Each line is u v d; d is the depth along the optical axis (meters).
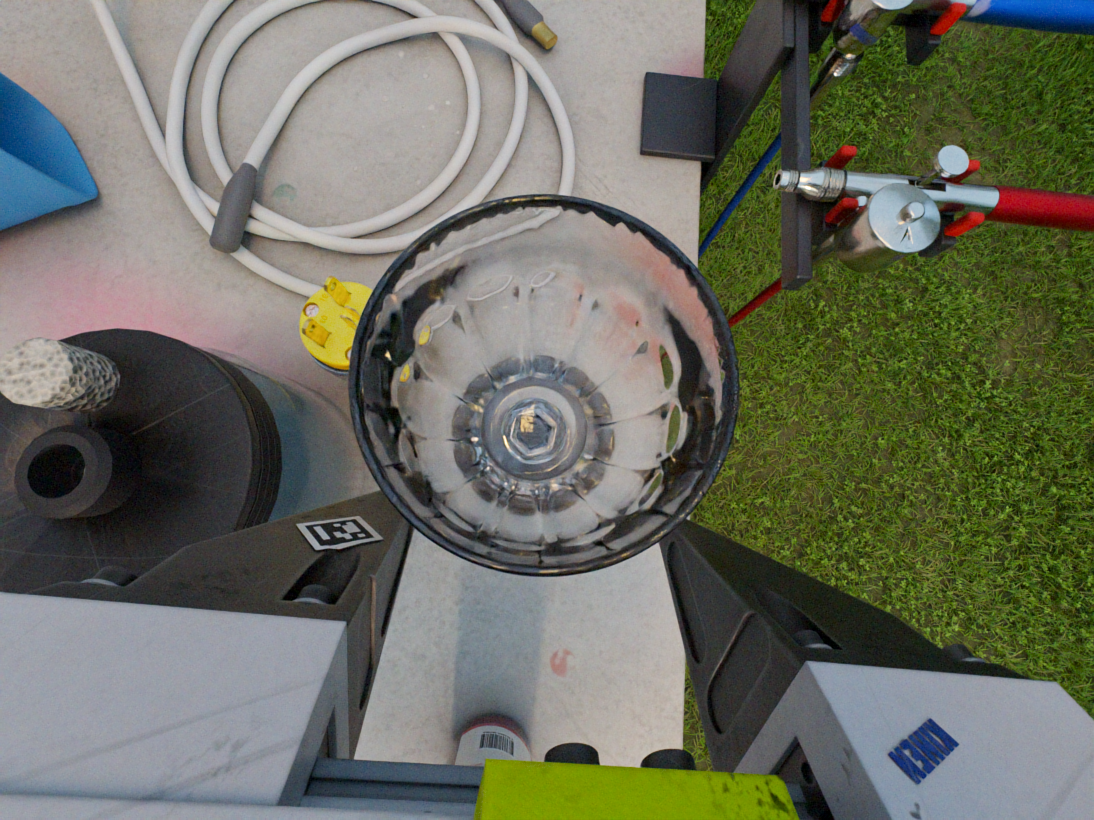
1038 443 1.046
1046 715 0.070
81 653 0.055
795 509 0.996
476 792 0.063
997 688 0.072
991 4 0.193
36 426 0.136
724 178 1.126
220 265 0.244
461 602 0.221
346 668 0.068
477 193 0.250
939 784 0.058
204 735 0.050
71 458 0.133
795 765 0.072
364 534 0.093
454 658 0.217
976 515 1.011
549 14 0.281
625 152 0.267
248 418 0.140
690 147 0.264
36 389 0.122
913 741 0.062
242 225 0.233
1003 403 1.047
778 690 0.076
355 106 0.264
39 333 0.234
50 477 0.128
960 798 0.057
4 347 0.232
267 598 0.069
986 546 0.982
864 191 0.174
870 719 0.064
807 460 1.015
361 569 0.080
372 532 0.094
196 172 0.253
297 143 0.259
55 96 0.257
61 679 0.052
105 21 0.247
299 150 0.258
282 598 0.070
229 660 0.057
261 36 0.269
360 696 0.086
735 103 0.242
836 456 1.020
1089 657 0.970
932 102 1.191
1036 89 1.207
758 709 0.080
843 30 0.185
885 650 0.080
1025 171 1.164
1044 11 0.193
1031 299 1.107
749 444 1.011
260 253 0.247
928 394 1.042
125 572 0.069
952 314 1.072
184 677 0.055
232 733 0.051
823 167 0.175
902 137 1.158
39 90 0.257
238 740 0.050
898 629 0.088
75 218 0.245
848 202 0.171
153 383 0.140
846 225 0.167
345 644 0.065
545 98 0.265
